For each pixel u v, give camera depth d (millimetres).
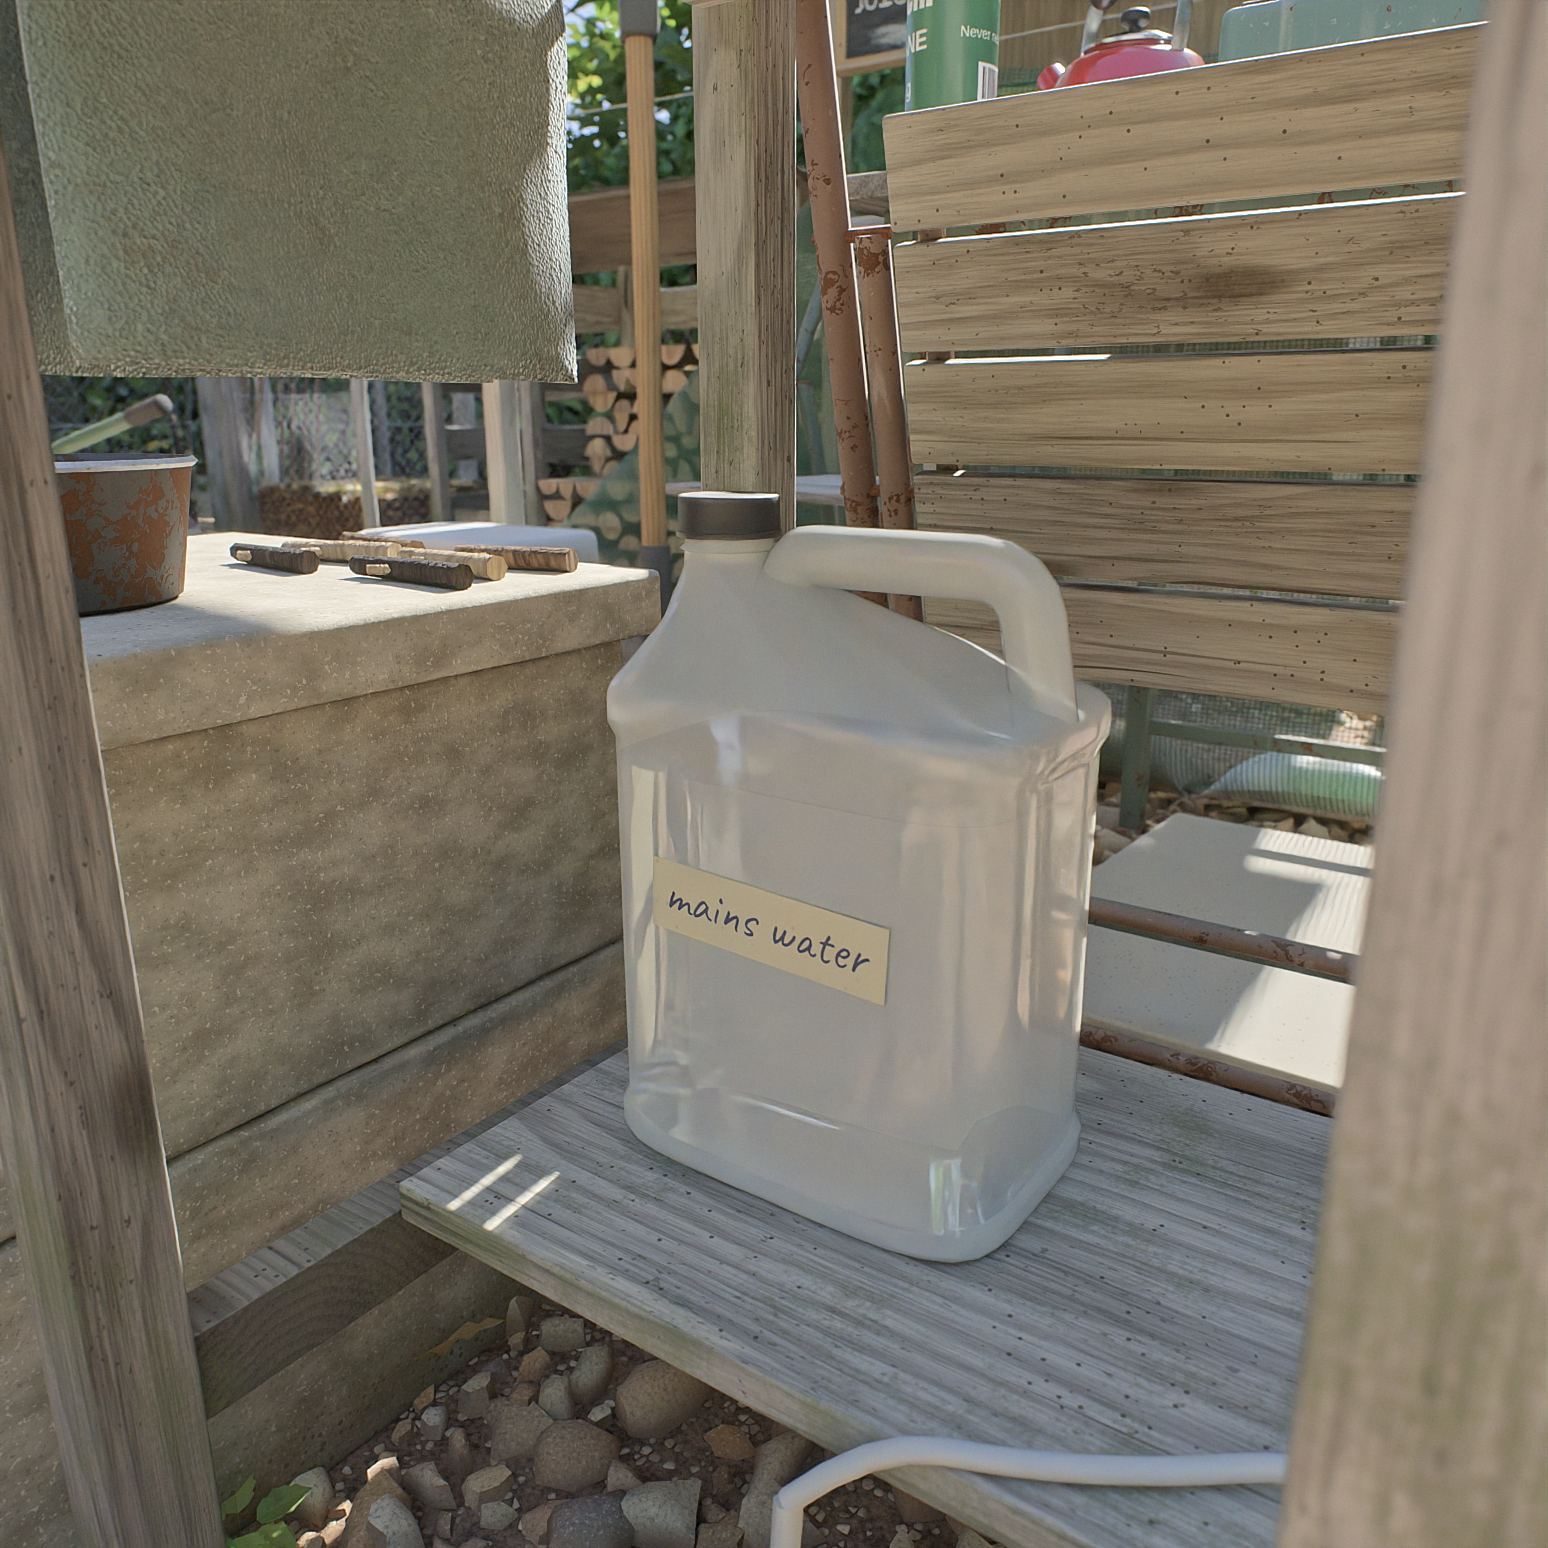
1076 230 633
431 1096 696
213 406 5850
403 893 657
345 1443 685
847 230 709
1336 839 1665
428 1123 698
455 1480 673
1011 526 727
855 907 451
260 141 455
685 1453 690
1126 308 636
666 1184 526
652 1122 541
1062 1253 482
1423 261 554
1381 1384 160
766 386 651
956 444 724
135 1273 436
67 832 393
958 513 743
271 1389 638
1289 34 756
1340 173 557
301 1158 630
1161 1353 431
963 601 769
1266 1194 518
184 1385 459
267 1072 606
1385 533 614
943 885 433
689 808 487
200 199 436
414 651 614
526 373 571
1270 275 591
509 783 707
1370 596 631
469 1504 657
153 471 588
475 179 530
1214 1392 414
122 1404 440
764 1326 444
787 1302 456
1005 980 449
